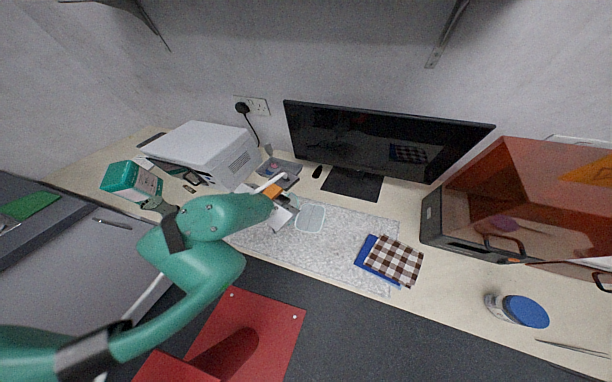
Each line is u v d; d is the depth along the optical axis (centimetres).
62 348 13.8
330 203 70.6
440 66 42.9
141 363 89.9
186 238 22.5
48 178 84.3
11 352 13.0
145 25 57.0
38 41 72.1
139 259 82.5
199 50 58.8
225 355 66.0
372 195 71.4
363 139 53.0
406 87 49.3
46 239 52.3
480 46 37.8
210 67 63.3
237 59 57.5
